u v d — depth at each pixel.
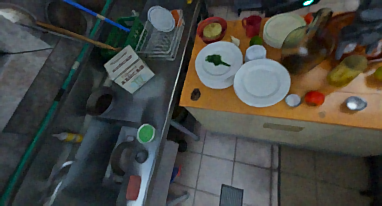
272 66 0.682
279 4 1.070
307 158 1.383
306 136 0.999
